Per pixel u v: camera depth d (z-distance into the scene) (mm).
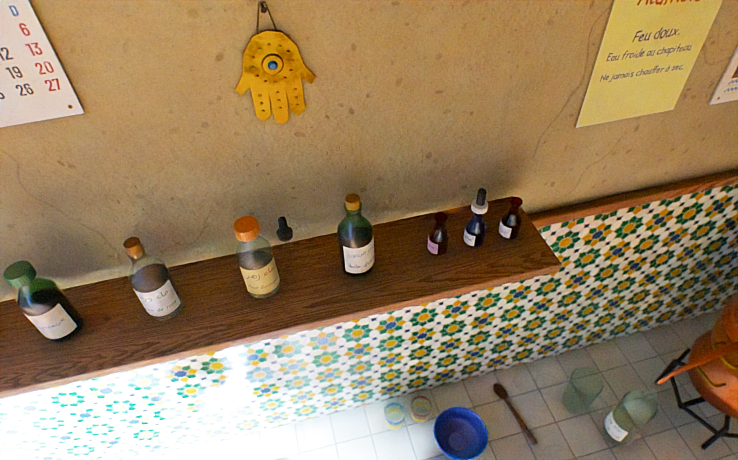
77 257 783
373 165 801
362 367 1223
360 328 1098
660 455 1239
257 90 656
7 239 727
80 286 802
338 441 1309
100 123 638
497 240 832
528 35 702
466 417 1302
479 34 683
